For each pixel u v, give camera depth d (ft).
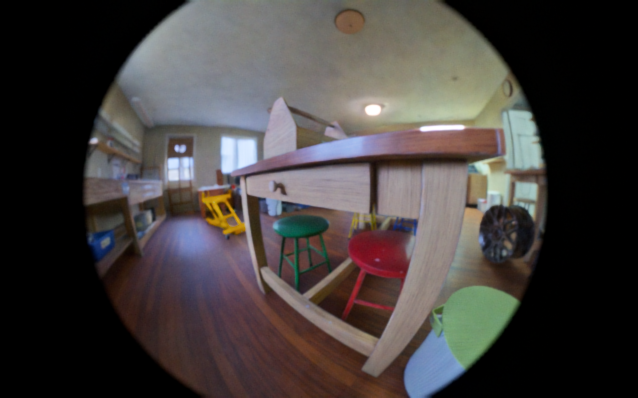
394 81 5.587
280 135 1.157
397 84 5.798
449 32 1.434
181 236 4.570
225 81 5.048
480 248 2.501
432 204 0.514
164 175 7.521
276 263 3.540
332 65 4.966
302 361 1.034
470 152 0.297
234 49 3.192
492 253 1.787
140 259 2.183
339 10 1.991
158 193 5.902
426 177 0.522
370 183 0.709
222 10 1.334
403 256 1.224
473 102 4.631
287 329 1.574
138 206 5.083
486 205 5.079
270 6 1.702
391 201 0.686
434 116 8.580
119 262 1.505
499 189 4.167
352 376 0.770
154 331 0.665
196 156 9.596
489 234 2.080
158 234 4.275
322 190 0.934
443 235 0.479
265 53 3.853
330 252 4.119
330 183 0.881
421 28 1.871
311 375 0.828
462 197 0.410
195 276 2.448
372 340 0.882
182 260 2.942
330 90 7.266
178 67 2.794
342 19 2.223
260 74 5.212
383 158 0.637
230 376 0.620
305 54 4.206
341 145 0.674
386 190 0.699
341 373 0.834
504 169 3.541
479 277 1.571
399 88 6.141
